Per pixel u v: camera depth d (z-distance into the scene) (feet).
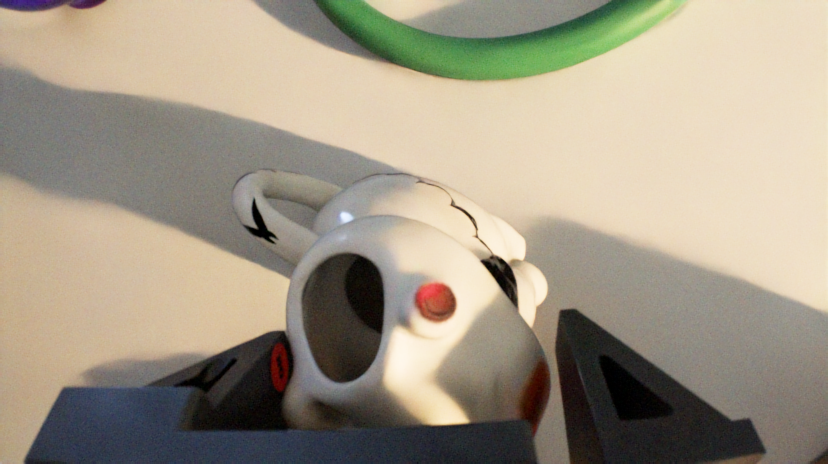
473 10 0.676
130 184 0.941
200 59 0.852
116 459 0.234
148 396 0.266
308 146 0.788
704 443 0.283
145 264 0.944
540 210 0.671
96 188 0.981
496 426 0.229
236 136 0.836
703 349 0.611
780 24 0.540
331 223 0.533
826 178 0.539
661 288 0.624
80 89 0.979
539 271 0.644
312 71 0.773
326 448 0.230
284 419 0.367
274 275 0.833
